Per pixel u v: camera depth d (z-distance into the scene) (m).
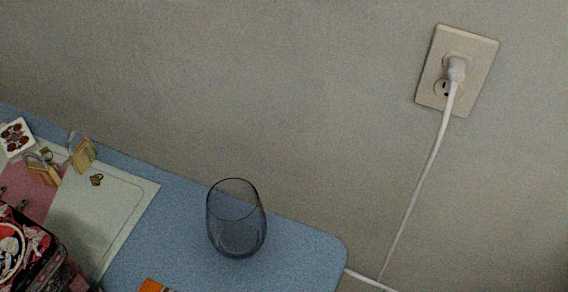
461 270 0.744
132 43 0.655
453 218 0.646
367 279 0.575
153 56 0.658
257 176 0.789
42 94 0.925
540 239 0.596
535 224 0.578
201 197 0.638
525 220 0.581
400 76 0.497
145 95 0.747
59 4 0.657
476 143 0.520
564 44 0.378
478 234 0.649
